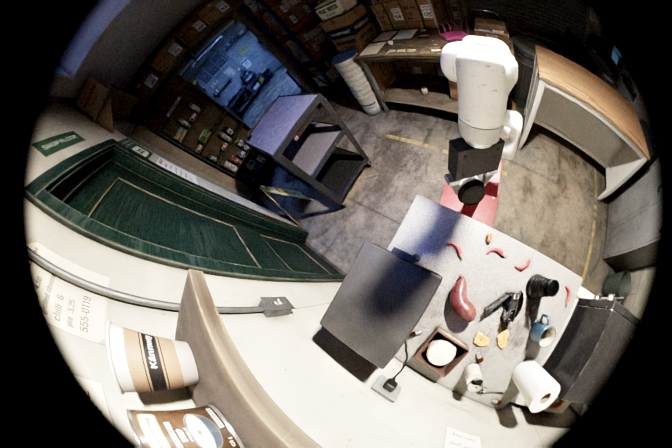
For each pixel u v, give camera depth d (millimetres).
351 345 343
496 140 207
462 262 561
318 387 283
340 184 1881
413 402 296
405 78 1974
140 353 58
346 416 214
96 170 295
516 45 742
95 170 288
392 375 419
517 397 199
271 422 59
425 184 1646
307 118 1226
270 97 4599
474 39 270
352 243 1803
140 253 265
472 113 195
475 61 138
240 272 563
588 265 510
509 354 320
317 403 231
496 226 1193
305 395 243
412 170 1760
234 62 4573
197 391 96
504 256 482
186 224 786
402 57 1220
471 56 140
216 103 1964
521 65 869
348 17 1227
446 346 426
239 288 502
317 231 2059
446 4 1487
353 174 1847
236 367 95
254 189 2965
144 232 457
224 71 4496
